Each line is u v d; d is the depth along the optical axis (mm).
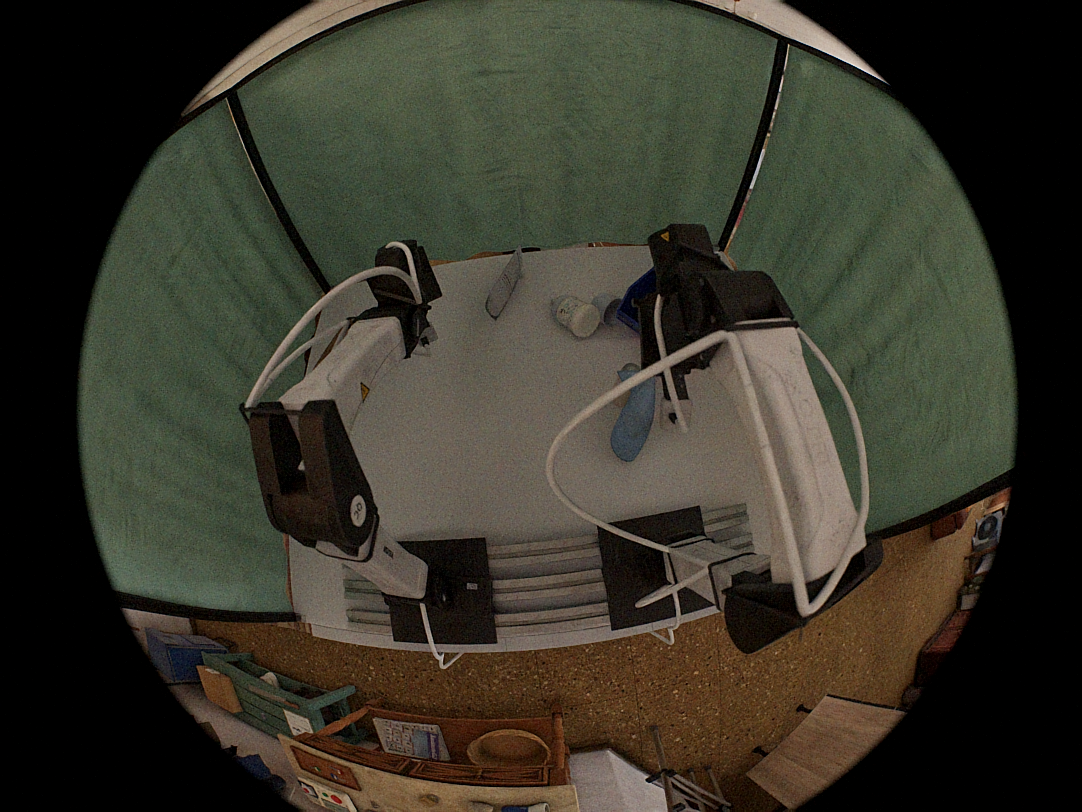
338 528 237
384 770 476
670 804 458
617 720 1116
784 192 609
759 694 1086
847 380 569
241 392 559
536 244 953
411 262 411
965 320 199
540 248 1018
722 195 803
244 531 502
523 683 1215
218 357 476
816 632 1185
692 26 328
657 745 898
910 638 937
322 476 230
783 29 1504
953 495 245
